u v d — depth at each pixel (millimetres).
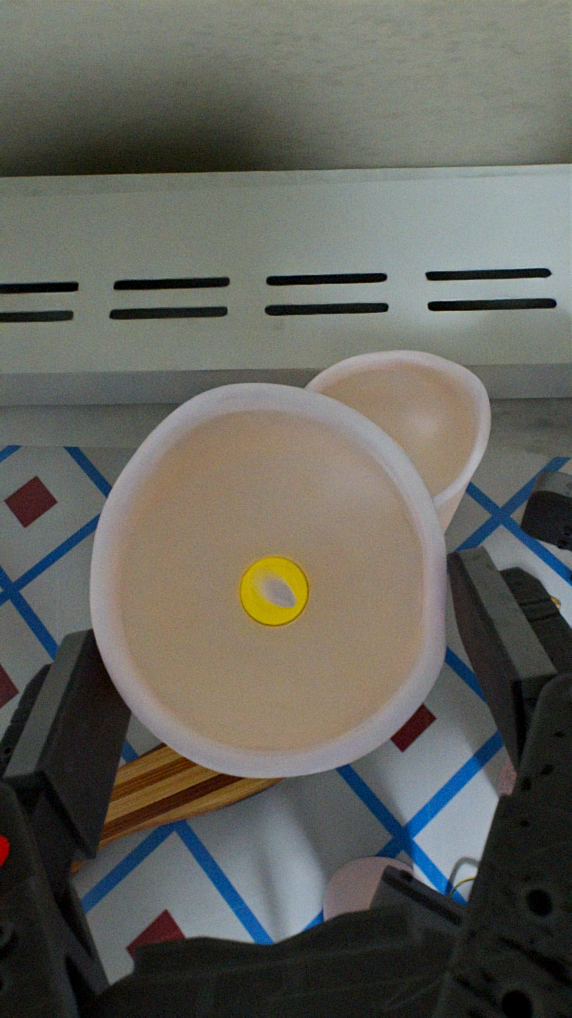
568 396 316
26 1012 62
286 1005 63
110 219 344
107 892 255
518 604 110
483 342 297
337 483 140
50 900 80
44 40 477
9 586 306
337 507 142
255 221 335
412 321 305
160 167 575
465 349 297
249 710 130
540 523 144
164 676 131
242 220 336
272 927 246
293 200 339
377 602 136
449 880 247
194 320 315
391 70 481
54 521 317
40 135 552
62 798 101
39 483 325
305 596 140
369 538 139
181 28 463
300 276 361
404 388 254
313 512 144
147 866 257
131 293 324
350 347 302
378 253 321
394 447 119
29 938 69
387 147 541
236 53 477
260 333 309
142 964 70
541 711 84
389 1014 60
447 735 266
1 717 284
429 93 496
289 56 476
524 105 500
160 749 255
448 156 546
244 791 246
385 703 109
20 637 296
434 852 250
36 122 541
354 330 305
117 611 130
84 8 454
